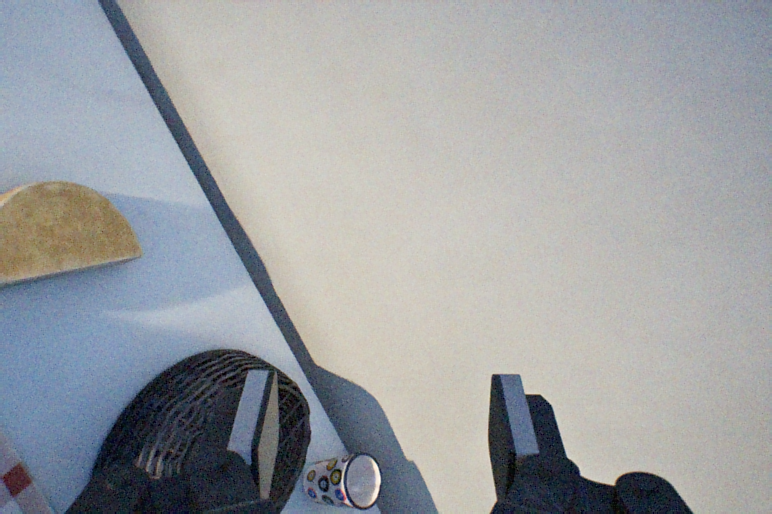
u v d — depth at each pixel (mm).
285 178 833
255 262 905
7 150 717
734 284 674
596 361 767
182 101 847
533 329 782
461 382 852
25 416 693
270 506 180
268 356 883
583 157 682
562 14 637
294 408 811
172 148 838
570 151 685
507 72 678
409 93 727
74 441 719
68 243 710
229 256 867
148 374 779
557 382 798
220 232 864
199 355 815
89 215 730
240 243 902
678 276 693
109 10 836
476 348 823
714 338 704
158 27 818
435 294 815
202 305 834
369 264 835
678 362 729
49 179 740
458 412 873
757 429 725
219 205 891
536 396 237
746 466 747
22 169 724
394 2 694
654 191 669
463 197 751
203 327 831
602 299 735
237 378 789
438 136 734
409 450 932
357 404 936
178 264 822
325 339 911
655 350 734
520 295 771
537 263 748
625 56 630
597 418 796
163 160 828
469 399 858
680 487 789
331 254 852
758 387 706
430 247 792
